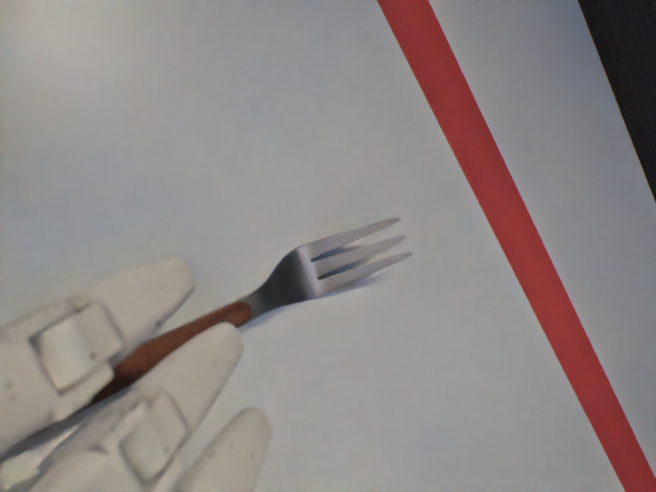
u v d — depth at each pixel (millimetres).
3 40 156
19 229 157
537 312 291
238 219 195
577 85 320
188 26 187
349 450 219
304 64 213
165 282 91
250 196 198
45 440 159
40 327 62
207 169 189
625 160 348
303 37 213
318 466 211
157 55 181
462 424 257
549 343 297
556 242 303
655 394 359
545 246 297
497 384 271
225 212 193
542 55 301
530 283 289
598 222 328
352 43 227
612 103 341
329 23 221
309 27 215
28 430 56
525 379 284
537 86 298
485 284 269
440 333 250
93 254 168
